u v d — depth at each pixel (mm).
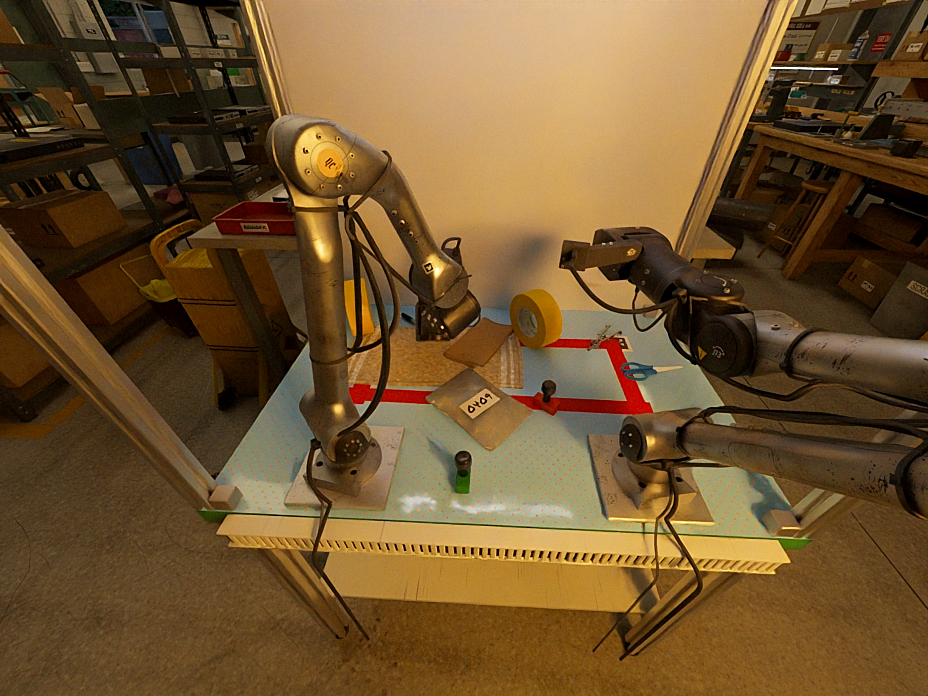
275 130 331
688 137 717
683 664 1000
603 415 691
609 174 766
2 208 1813
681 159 742
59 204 1861
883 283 2398
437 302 505
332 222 383
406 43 645
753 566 509
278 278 2761
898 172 2020
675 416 490
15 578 1156
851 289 2616
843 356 270
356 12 622
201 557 1208
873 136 2407
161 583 1148
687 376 778
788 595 1131
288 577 734
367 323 815
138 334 2188
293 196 355
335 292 408
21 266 308
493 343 852
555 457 616
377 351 832
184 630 1053
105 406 398
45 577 1159
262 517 536
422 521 531
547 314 765
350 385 751
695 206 788
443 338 711
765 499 559
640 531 520
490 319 946
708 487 574
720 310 391
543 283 936
